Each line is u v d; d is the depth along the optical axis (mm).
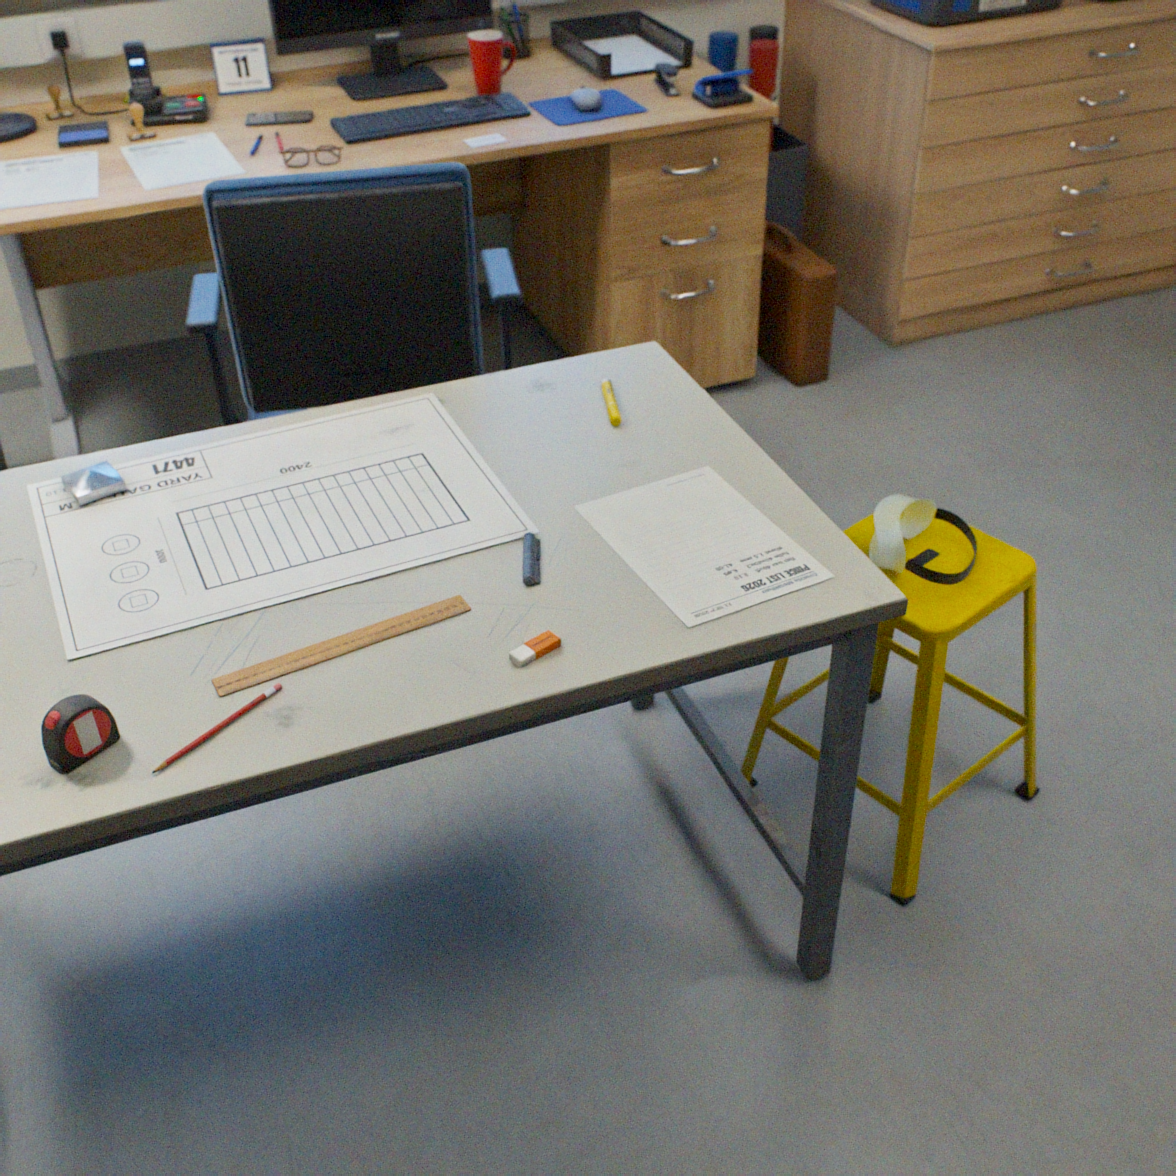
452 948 2146
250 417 2612
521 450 1929
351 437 1966
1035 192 3623
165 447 1957
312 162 2908
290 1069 1977
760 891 2225
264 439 1965
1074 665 2665
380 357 2364
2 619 1638
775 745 2501
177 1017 2054
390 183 2188
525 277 3901
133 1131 1903
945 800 2381
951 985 2070
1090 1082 1933
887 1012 2034
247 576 1695
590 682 1522
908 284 3639
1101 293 3958
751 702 2598
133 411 3568
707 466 1880
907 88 3411
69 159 2952
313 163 2902
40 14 3155
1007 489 3177
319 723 1477
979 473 3236
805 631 1601
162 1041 2020
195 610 1640
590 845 2314
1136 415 3440
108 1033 2033
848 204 3802
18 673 1556
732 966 2107
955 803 2374
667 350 3433
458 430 1976
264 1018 2049
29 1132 1906
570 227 3440
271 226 2174
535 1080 1954
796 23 3834
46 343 3331
